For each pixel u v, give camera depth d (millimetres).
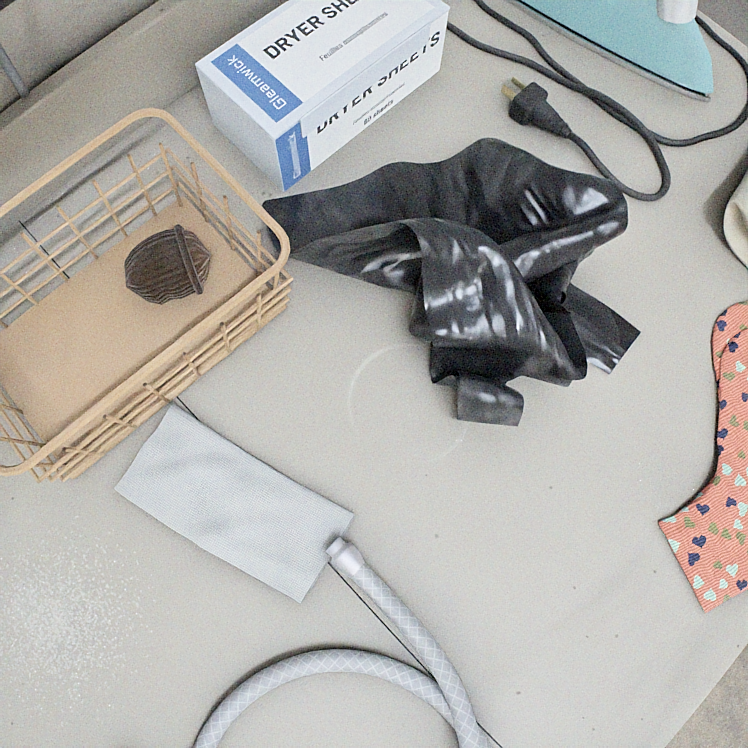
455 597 455
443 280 441
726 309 523
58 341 507
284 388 501
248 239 541
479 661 442
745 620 449
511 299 439
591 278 532
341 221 536
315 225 530
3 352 504
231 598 454
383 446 488
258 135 507
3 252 537
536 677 439
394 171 543
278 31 517
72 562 460
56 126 505
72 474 462
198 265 491
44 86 481
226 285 523
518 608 453
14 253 536
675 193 558
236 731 427
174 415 486
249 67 506
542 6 603
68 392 494
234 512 463
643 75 596
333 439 489
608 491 479
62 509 472
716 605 450
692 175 565
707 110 588
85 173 561
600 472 483
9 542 464
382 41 515
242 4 556
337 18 522
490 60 601
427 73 584
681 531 464
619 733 426
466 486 479
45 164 524
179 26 523
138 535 467
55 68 514
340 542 444
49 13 470
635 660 442
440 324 444
